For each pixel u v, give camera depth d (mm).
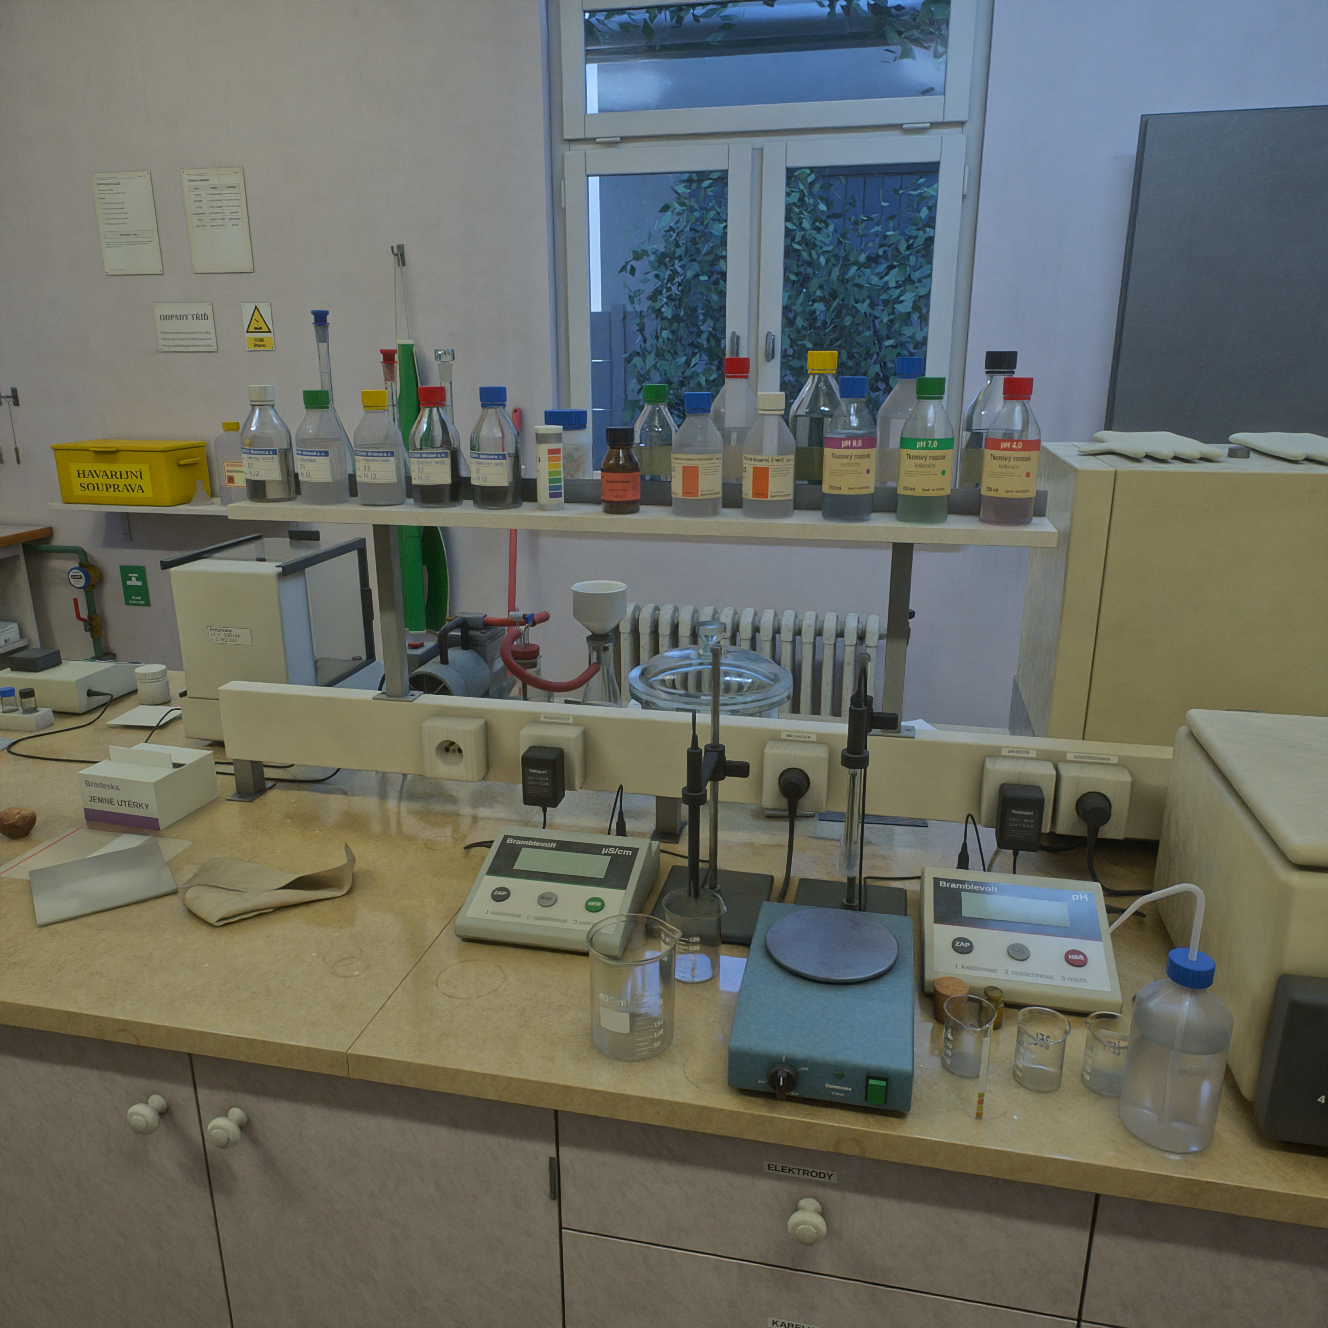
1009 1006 1063
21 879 1323
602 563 3285
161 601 3675
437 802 1546
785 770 1326
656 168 2965
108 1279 1195
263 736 1526
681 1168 975
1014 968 1068
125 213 3293
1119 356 2706
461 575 3400
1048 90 2668
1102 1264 907
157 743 1781
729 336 3052
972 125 2784
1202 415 2691
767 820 1484
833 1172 939
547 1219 1028
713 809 1205
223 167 3187
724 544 3184
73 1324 1231
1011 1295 936
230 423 3269
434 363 3219
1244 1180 840
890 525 1165
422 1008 1062
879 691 3210
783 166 2893
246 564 1700
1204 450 1336
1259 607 1269
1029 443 1130
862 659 1116
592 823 1476
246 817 1498
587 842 1265
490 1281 1068
